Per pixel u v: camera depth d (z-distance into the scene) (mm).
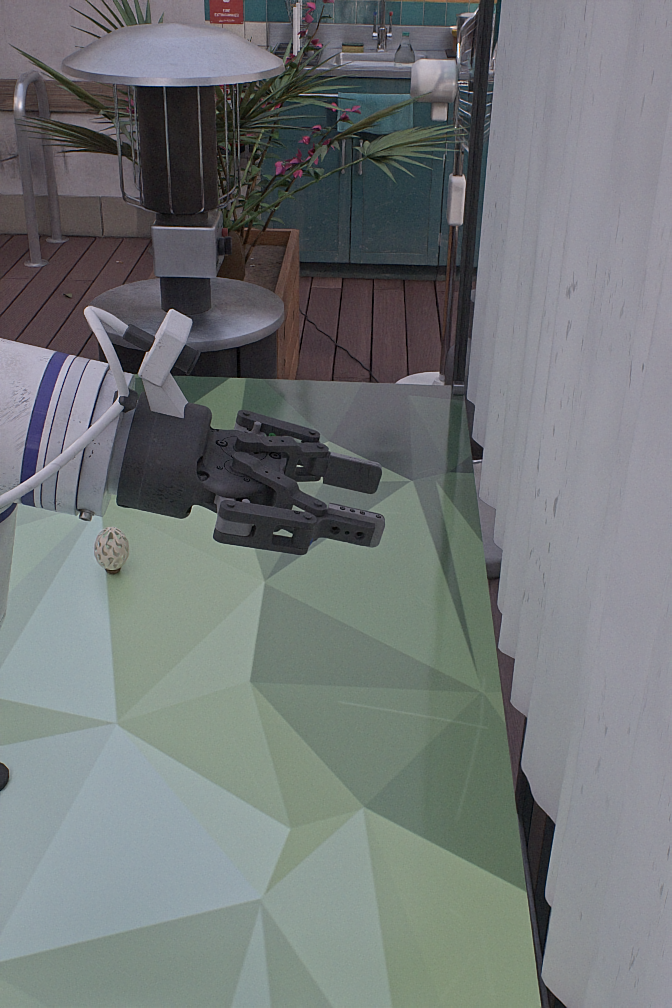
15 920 952
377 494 1614
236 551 1472
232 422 1813
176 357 679
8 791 1084
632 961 701
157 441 696
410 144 3249
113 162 5418
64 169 5442
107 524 1526
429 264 4985
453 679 1247
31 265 5154
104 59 2296
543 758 1056
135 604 1362
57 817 1056
